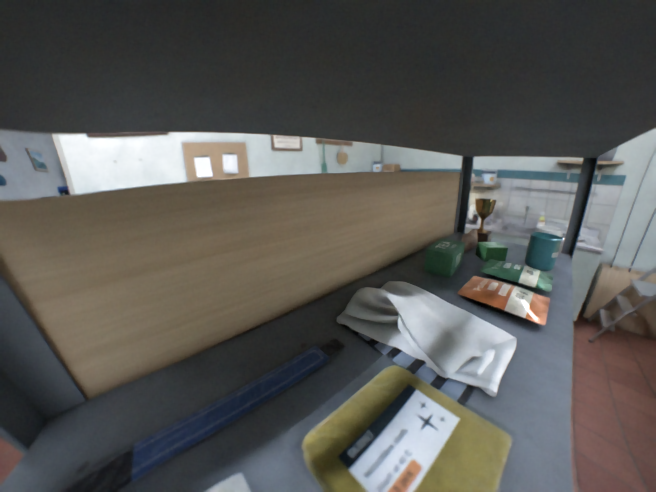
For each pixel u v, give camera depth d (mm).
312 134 336
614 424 1050
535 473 159
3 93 100
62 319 205
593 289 1879
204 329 326
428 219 741
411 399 213
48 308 195
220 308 337
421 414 197
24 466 172
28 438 185
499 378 247
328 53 99
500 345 303
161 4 56
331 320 397
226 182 304
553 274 519
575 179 1922
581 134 253
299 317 408
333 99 172
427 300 396
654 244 1589
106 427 199
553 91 128
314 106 190
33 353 189
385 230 586
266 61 103
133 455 174
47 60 76
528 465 165
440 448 165
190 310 306
